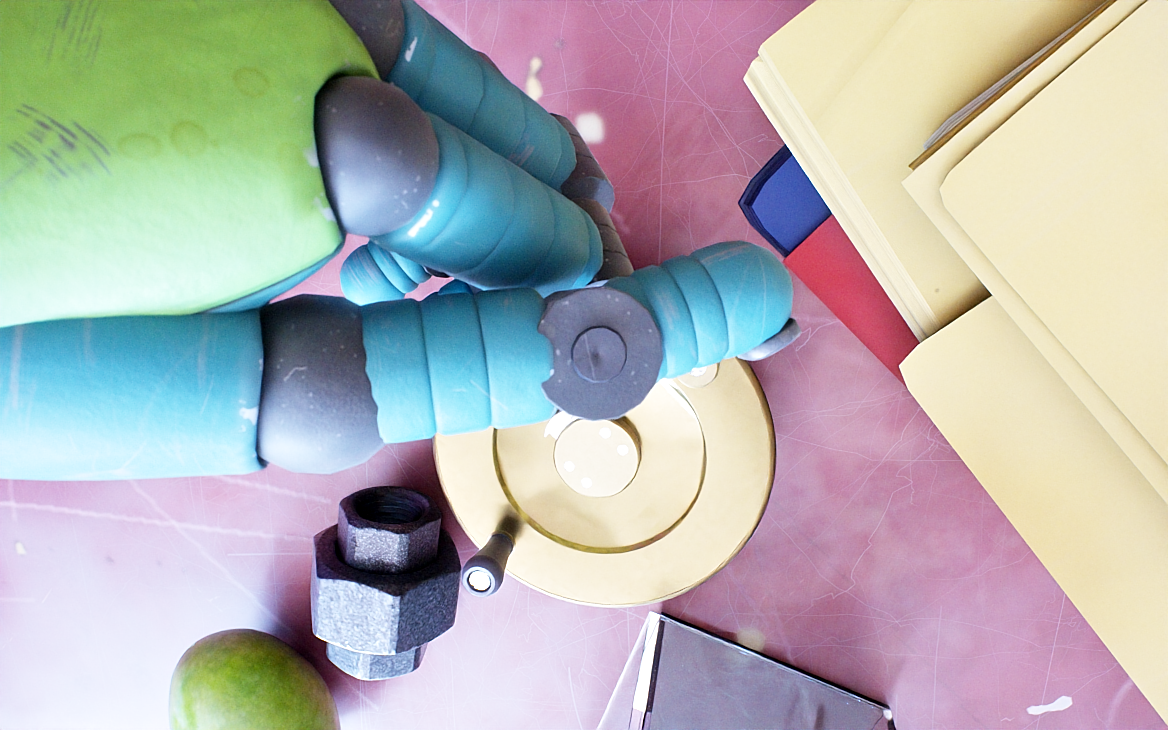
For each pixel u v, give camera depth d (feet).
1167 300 0.572
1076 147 0.553
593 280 0.391
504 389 0.321
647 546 0.714
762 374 0.747
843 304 0.693
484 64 0.372
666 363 0.342
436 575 0.761
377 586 0.731
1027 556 0.752
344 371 0.302
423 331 0.317
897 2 0.576
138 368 0.272
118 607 0.973
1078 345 0.587
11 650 1.026
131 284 0.263
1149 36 0.527
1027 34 0.570
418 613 0.757
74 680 1.021
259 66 0.265
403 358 0.310
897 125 0.601
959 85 0.586
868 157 0.612
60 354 0.263
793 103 0.610
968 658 0.792
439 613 0.781
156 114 0.251
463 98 0.355
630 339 0.328
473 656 0.899
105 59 0.252
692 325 0.337
